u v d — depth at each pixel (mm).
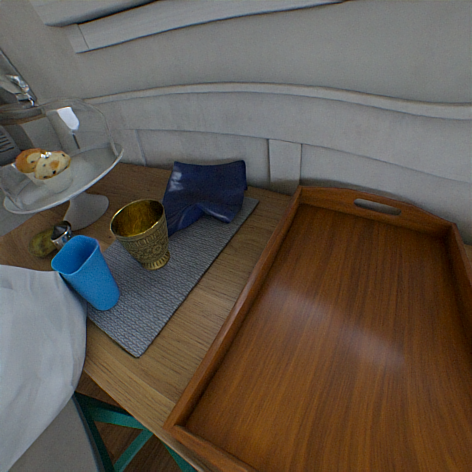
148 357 278
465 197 326
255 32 328
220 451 171
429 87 269
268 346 274
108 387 247
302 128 400
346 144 379
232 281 358
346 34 276
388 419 195
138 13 371
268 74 371
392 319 274
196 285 357
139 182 598
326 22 277
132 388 247
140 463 757
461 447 182
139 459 765
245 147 495
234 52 367
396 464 175
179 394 243
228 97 424
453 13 231
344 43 284
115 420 500
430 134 294
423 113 272
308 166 454
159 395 242
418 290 297
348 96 313
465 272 273
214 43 369
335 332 275
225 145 515
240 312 283
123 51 457
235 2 297
